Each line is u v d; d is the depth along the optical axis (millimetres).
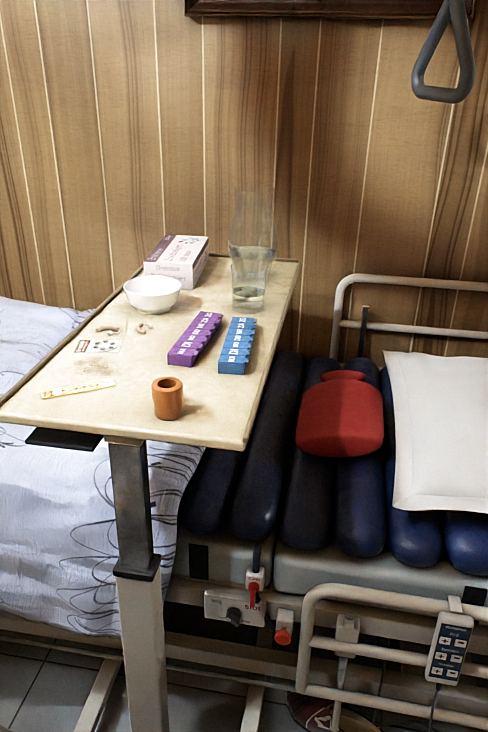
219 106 1632
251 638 1717
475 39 1462
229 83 1602
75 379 972
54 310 1749
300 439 1320
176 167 1728
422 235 1693
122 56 1619
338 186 1672
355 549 1140
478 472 1144
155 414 874
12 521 1202
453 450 1177
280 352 1814
